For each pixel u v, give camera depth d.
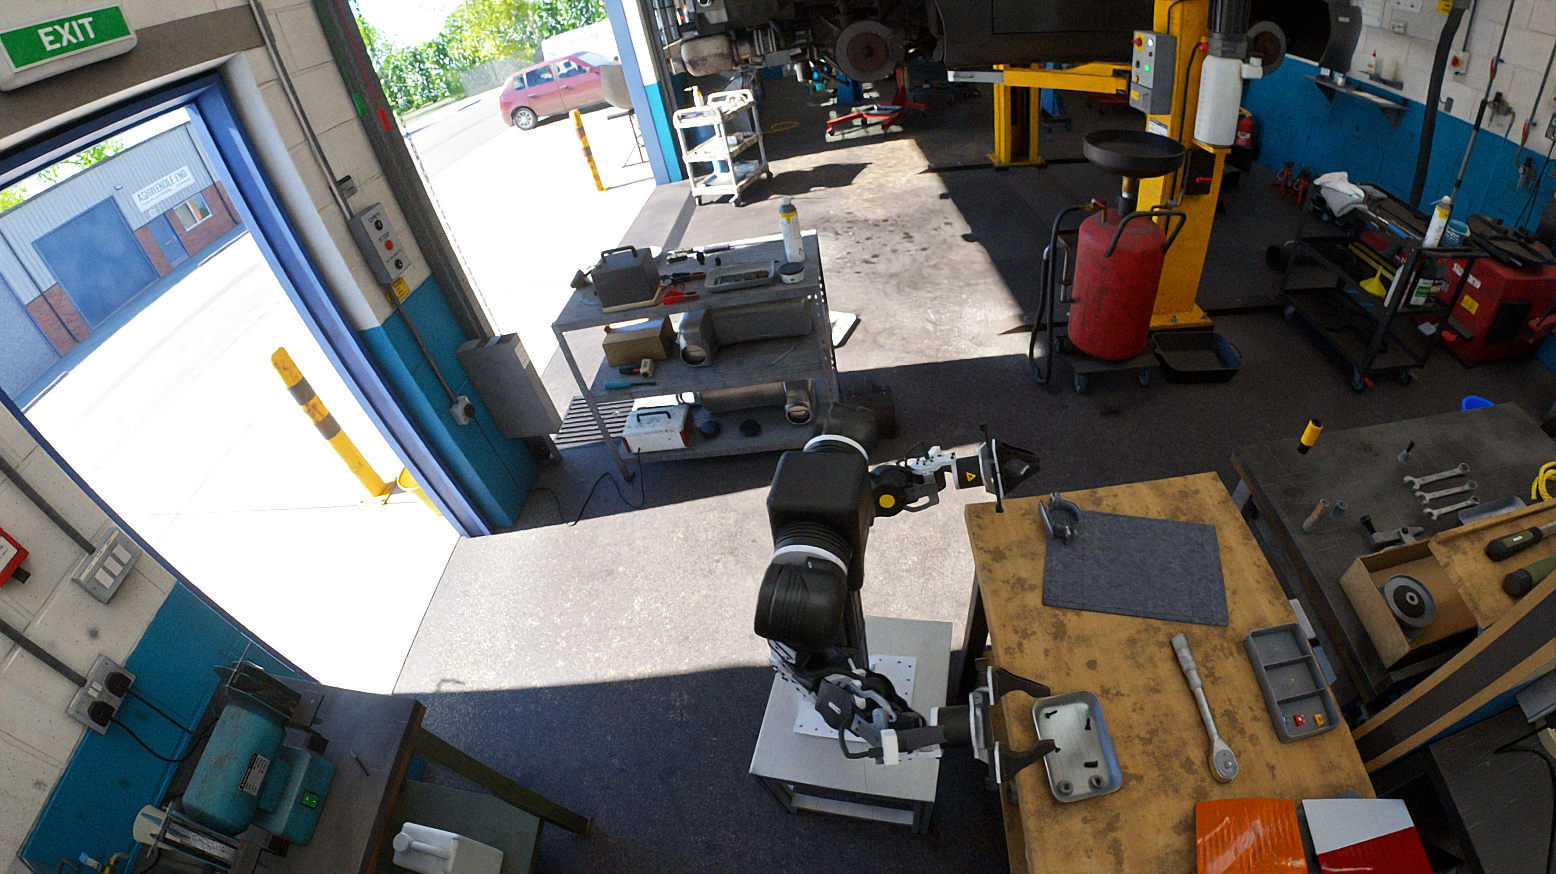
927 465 1.000
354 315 1.770
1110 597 0.930
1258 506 1.020
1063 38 2.448
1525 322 1.829
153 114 1.030
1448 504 0.794
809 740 1.197
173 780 0.798
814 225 4.468
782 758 1.175
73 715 0.626
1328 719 0.652
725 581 2.131
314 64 1.419
